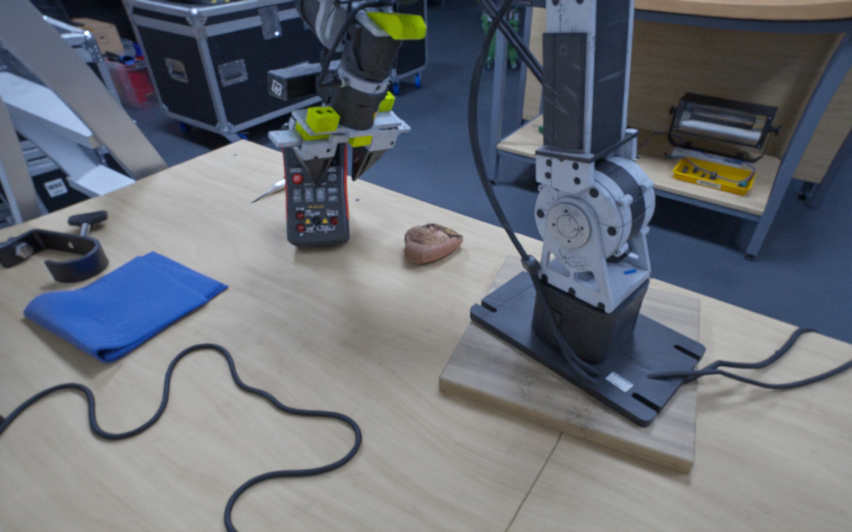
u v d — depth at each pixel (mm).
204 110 2777
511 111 3477
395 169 2753
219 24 2548
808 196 2489
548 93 399
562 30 374
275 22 2824
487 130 3204
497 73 2278
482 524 394
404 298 613
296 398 492
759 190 2072
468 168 2763
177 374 518
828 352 541
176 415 477
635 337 519
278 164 919
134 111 3466
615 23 381
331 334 563
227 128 2775
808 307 1823
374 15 534
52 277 648
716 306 601
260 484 421
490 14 485
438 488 418
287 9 2844
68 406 486
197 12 2432
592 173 404
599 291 444
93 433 462
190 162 924
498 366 500
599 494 413
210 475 428
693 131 2338
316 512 402
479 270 660
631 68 2550
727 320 581
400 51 3554
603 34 374
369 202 807
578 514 400
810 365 526
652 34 2422
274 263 673
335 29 574
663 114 2570
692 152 2292
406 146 3004
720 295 1879
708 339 557
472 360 506
